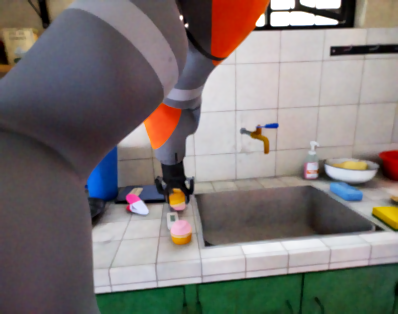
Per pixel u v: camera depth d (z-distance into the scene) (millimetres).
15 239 132
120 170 1029
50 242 148
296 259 541
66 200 171
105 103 216
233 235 924
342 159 1058
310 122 1046
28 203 144
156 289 562
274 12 1025
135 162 1026
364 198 807
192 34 352
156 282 525
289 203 965
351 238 581
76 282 167
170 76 246
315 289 600
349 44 977
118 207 836
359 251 550
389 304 635
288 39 952
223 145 1039
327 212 844
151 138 638
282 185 972
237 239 895
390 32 979
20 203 141
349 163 948
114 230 679
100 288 517
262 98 1002
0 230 129
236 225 970
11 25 865
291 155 1077
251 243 580
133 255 558
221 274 534
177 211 781
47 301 144
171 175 692
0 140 170
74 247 167
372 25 969
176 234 583
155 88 232
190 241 604
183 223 594
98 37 191
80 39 190
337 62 991
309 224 964
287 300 600
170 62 236
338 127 1062
